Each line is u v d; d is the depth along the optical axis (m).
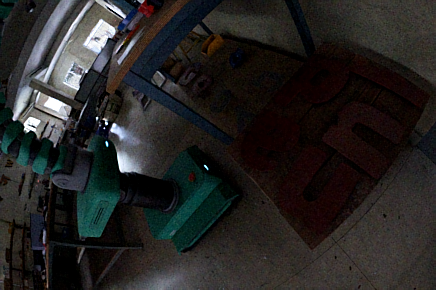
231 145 0.558
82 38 6.166
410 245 0.395
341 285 0.515
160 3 0.327
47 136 4.616
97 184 0.457
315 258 0.625
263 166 0.460
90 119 4.034
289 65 0.766
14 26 0.989
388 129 0.294
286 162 0.438
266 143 0.475
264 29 0.789
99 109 3.727
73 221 3.253
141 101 2.195
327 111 0.408
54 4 1.726
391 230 0.472
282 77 0.756
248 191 0.917
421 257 0.340
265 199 0.849
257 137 0.497
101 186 0.465
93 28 6.185
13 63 1.741
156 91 0.399
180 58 1.952
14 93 2.249
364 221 0.557
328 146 0.385
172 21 0.307
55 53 4.153
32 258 1.969
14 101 2.352
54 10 1.847
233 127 0.850
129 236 1.459
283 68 0.782
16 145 0.294
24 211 2.493
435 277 0.248
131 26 0.569
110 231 1.298
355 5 0.284
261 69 0.862
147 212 0.979
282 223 0.763
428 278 0.273
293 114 0.465
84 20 5.573
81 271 1.703
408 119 0.271
